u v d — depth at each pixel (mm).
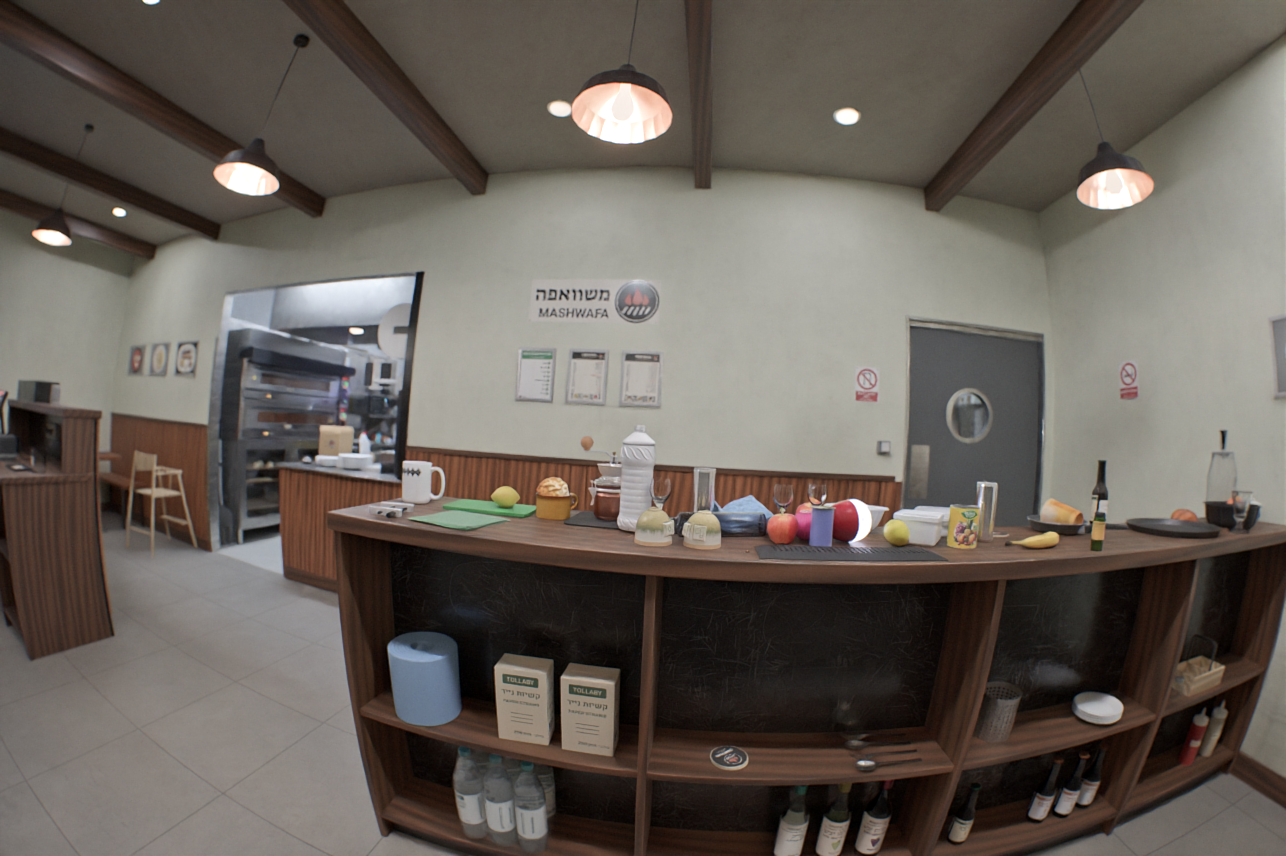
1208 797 738
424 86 1920
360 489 2867
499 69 1866
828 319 2730
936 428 2695
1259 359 1059
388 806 1024
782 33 1607
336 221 2978
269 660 1773
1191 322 1452
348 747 1357
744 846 1063
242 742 1140
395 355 3024
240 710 1315
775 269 2760
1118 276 1954
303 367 4080
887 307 2710
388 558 1211
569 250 2842
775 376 2738
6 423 1737
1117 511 1952
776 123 2276
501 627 1197
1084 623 1088
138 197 2113
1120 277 1939
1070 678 1082
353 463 3047
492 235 2880
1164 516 1600
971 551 1001
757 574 928
